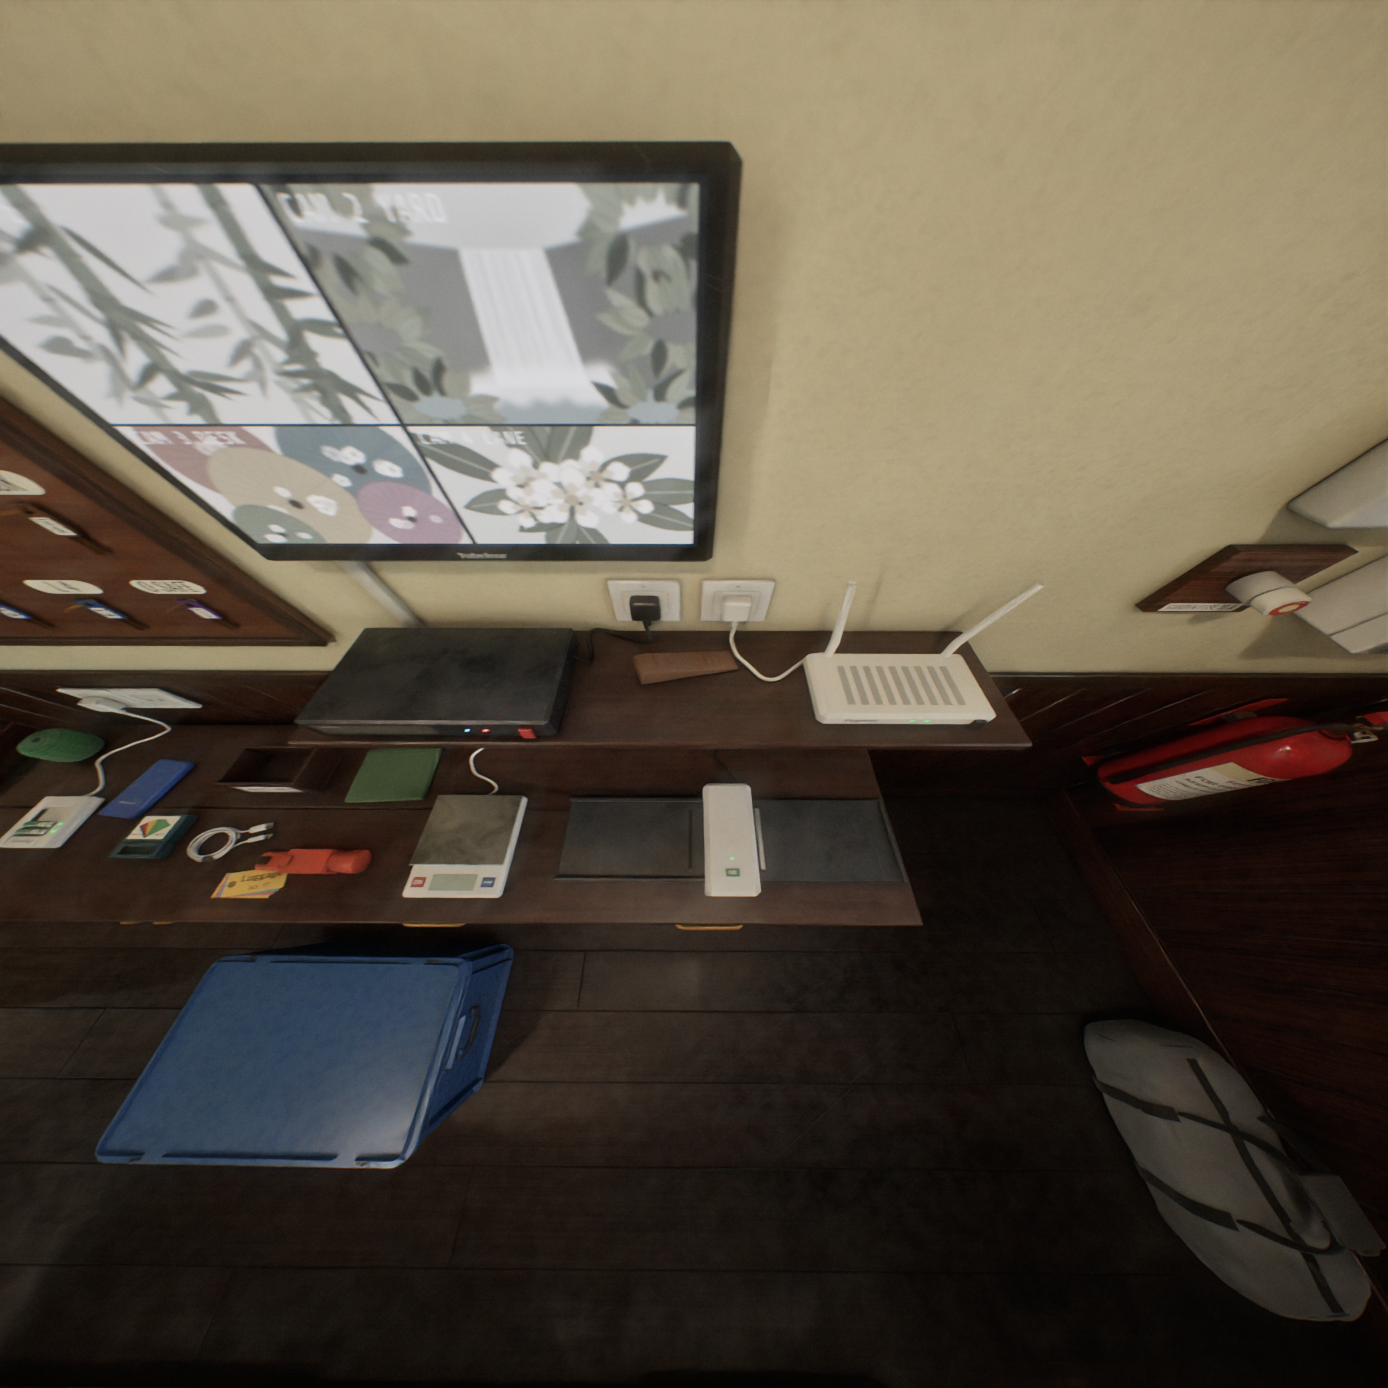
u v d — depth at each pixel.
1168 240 0.233
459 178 0.185
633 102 0.193
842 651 0.553
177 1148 0.785
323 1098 0.829
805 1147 0.982
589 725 0.476
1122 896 1.231
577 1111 1.021
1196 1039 0.977
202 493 0.333
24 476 0.352
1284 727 0.721
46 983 1.189
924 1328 0.824
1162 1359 0.802
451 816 0.712
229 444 0.296
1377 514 0.347
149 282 0.217
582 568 0.473
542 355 0.246
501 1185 0.944
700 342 0.240
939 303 0.258
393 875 0.683
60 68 0.186
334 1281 0.861
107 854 0.706
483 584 0.498
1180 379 0.296
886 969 1.207
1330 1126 0.839
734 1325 0.827
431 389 0.263
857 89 0.190
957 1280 0.861
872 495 0.384
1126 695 0.762
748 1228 0.905
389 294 0.221
